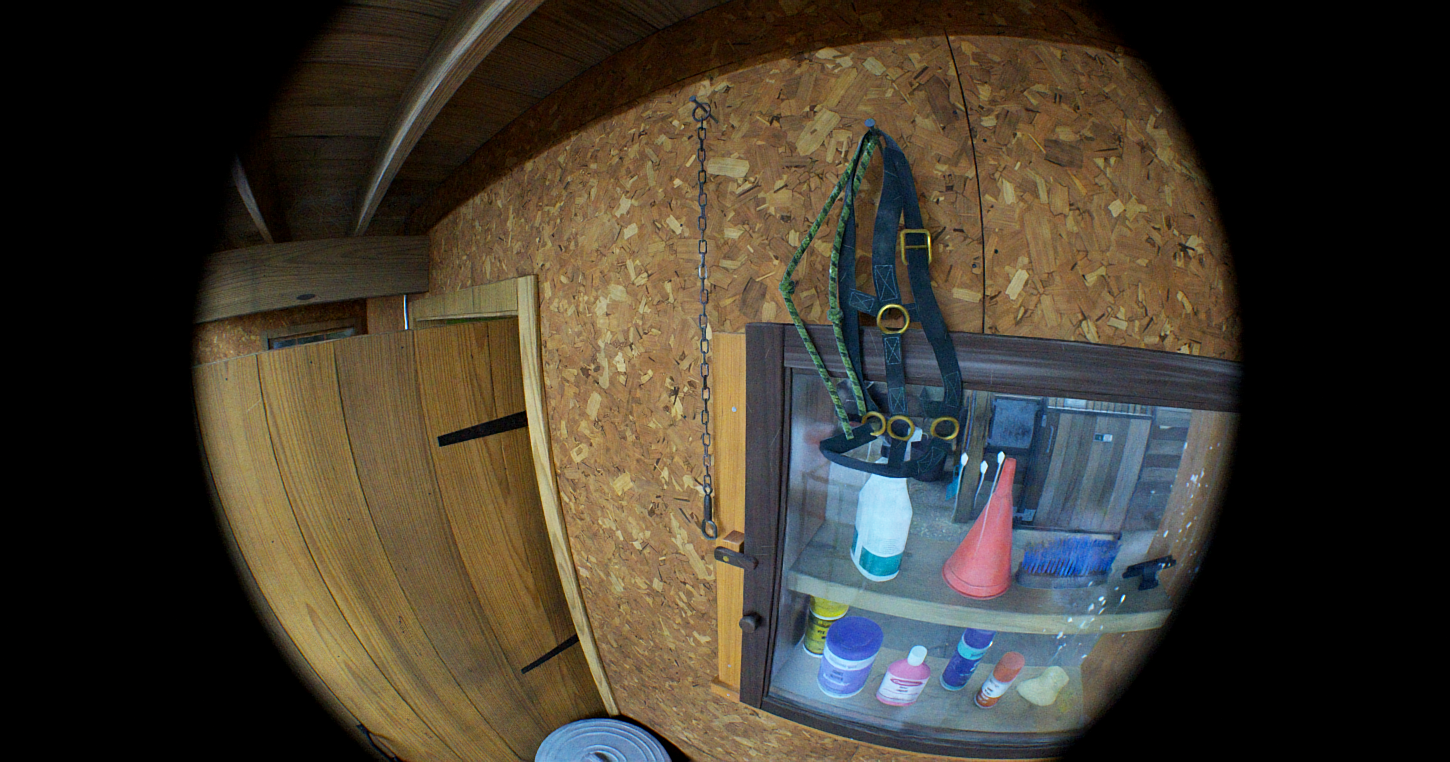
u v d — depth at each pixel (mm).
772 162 470
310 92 316
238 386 290
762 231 495
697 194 540
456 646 653
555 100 702
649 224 596
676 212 565
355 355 521
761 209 491
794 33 411
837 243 379
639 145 586
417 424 643
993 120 309
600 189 648
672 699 808
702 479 611
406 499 611
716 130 506
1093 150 244
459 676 634
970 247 359
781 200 473
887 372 371
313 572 385
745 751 698
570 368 759
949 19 294
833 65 396
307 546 389
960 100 324
